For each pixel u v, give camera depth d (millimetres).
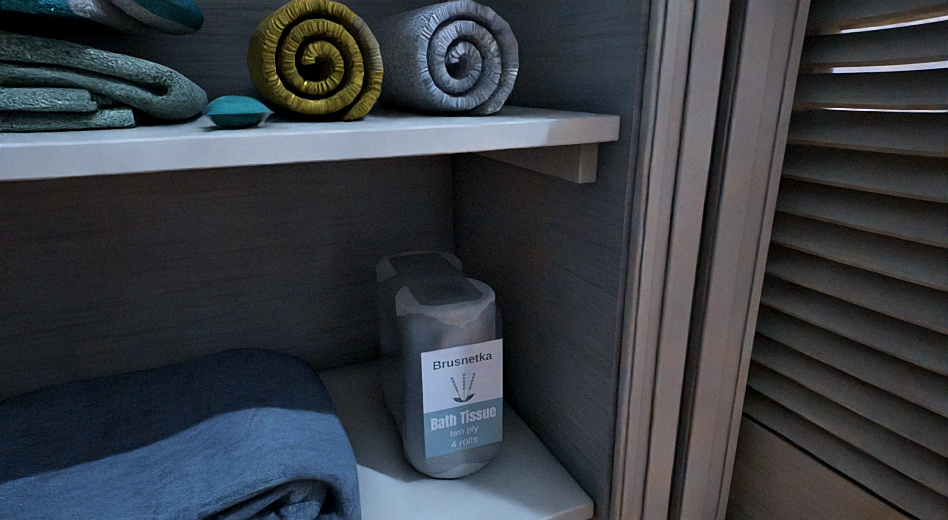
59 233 667
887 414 477
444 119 452
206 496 465
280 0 681
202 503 461
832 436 536
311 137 369
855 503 509
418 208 823
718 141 476
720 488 607
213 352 775
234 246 744
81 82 381
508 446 662
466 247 816
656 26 416
